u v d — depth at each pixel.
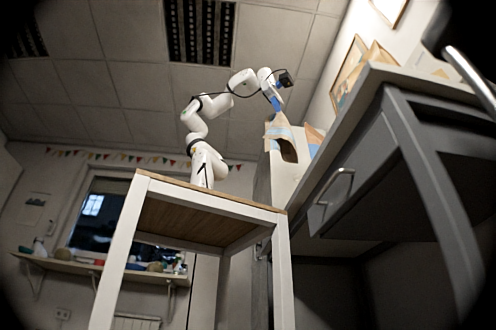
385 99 0.381
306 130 0.804
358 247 1.126
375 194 0.463
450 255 0.233
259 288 1.637
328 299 1.185
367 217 0.551
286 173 1.636
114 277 0.446
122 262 0.467
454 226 0.234
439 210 0.257
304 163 1.708
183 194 0.617
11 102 2.474
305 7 1.696
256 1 1.685
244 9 1.731
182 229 0.884
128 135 2.936
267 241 1.107
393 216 0.545
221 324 0.869
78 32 1.855
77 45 1.955
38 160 2.898
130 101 2.494
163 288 2.236
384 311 1.025
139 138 2.975
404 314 0.897
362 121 0.457
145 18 1.788
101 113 2.639
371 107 0.429
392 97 0.365
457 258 0.223
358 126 0.471
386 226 0.595
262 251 1.211
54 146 3.059
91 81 2.280
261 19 1.789
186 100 2.471
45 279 2.108
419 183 0.295
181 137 2.938
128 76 2.239
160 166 3.065
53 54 2.011
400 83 0.394
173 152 3.186
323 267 1.283
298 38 1.901
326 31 1.836
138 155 3.128
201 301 2.210
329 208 0.568
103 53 2.041
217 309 0.907
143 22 1.815
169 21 1.834
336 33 1.841
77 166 2.919
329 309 1.156
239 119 2.673
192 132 1.199
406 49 1.030
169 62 2.125
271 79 1.075
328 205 0.575
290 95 2.377
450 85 0.389
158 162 3.098
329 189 0.578
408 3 0.993
